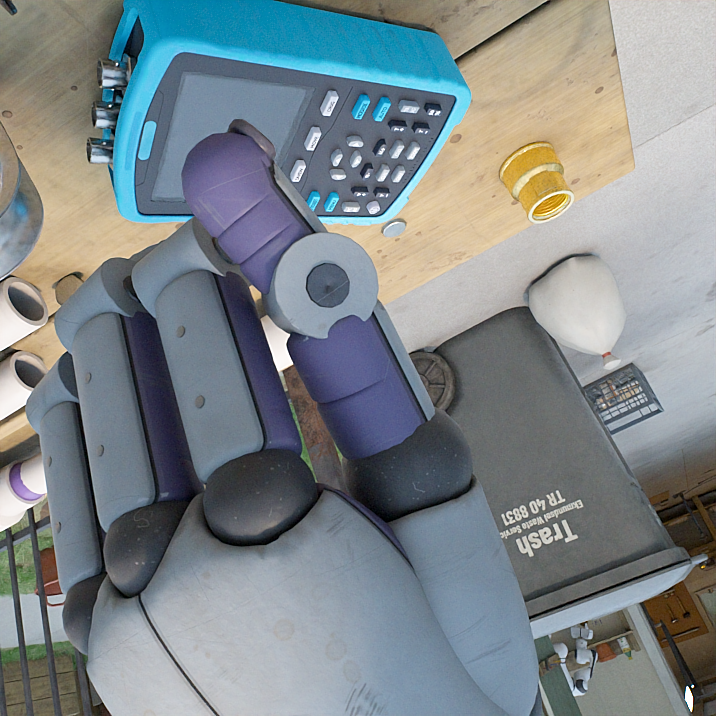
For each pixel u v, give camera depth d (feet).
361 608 0.363
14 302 1.128
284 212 0.392
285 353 1.347
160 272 0.441
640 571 6.485
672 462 23.197
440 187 1.249
